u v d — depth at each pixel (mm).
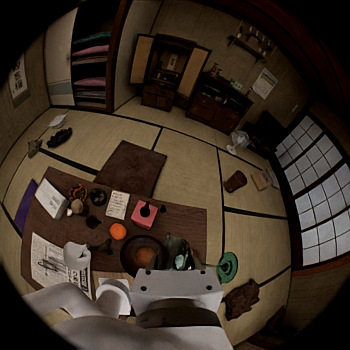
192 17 501
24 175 395
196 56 884
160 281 85
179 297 63
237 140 1458
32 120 614
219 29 624
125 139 1101
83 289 184
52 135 761
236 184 1031
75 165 754
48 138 718
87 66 1053
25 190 363
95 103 1266
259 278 687
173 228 492
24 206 285
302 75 602
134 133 1190
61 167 679
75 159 779
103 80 1011
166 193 938
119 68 858
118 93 1179
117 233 362
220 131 1919
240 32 522
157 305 54
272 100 1368
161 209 502
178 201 934
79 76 983
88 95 1093
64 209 331
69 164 730
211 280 86
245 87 1375
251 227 1021
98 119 1138
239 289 570
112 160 859
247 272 717
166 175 1032
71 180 418
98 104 1269
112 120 1201
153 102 1567
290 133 1610
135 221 360
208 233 858
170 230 483
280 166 1853
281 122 1646
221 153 1524
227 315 402
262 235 1006
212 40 827
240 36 581
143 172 905
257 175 1402
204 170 1225
